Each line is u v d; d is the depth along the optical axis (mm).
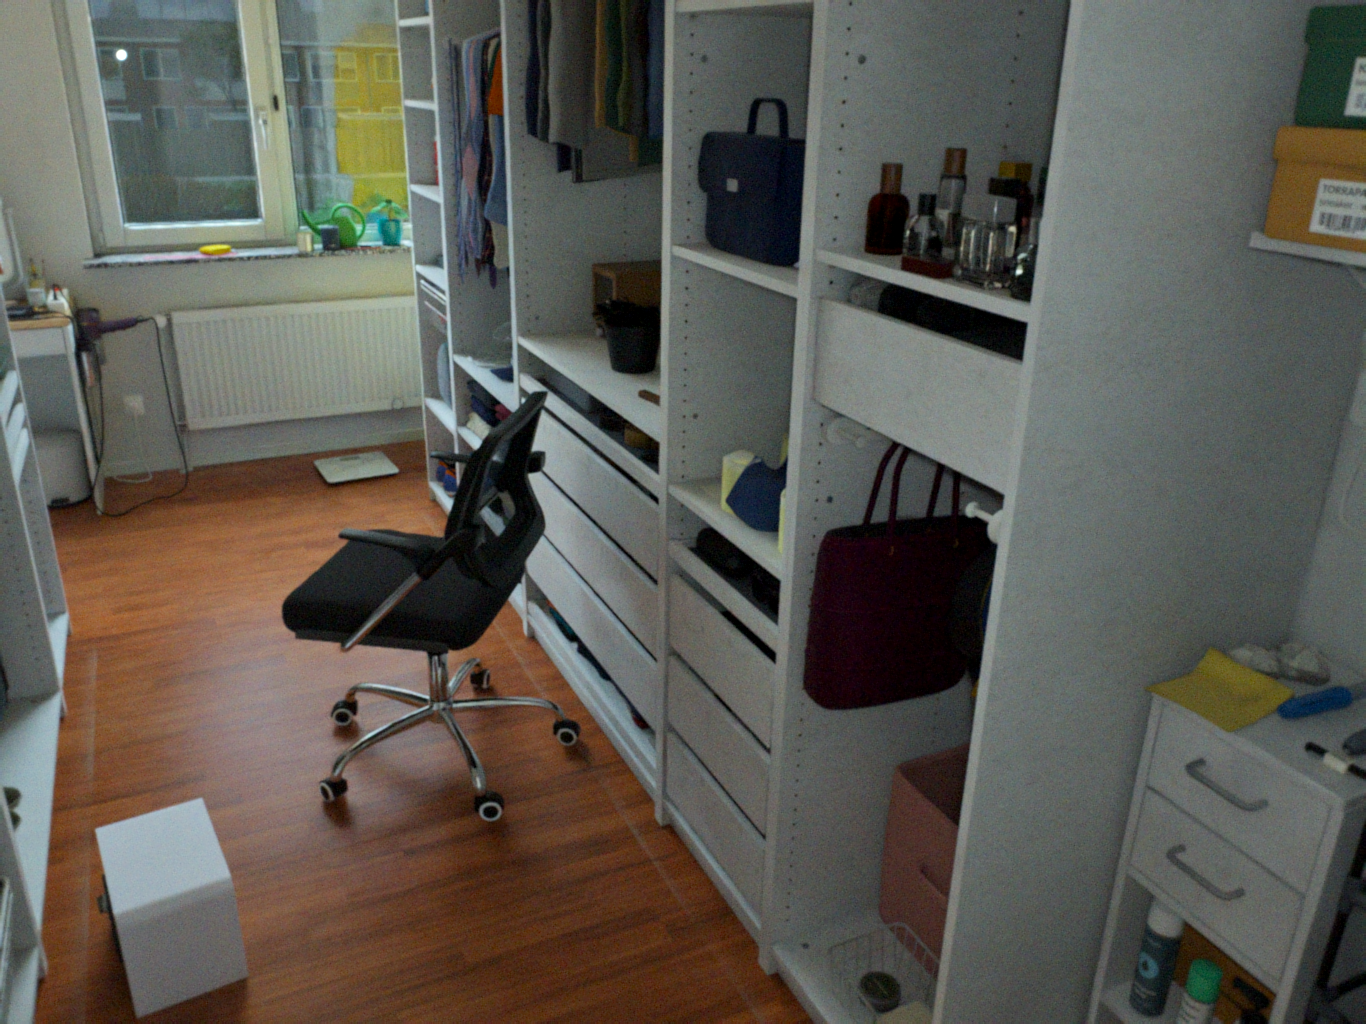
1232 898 1427
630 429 2576
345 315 4731
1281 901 1387
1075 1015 1771
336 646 3324
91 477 4186
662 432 2232
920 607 1821
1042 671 1441
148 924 1971
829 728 1988
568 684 3146
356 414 5002
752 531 2028
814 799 2034
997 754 1460
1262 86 1255
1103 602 1446
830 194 1613
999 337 1404
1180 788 1510
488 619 2533
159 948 1998
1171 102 1205
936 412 1442
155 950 1995
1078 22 1122
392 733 2675
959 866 1518
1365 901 1299
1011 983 1660
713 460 2280
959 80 1640
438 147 3533
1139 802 1581
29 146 4124
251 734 2881
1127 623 1483
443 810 2604
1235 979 1524
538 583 3218
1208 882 1448
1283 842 1372
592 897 2341
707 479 2280
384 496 4481
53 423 4482
